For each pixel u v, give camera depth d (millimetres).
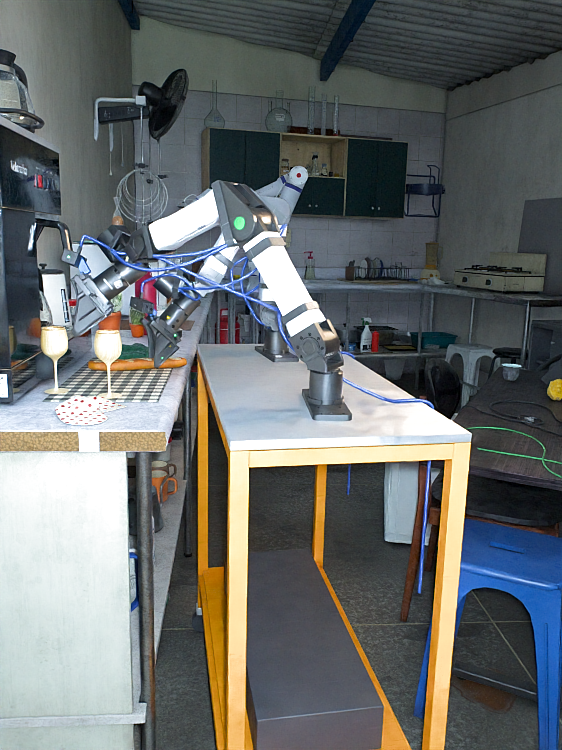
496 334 5134
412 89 5577
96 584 1176
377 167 5300
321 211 5236
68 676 1209
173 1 4421
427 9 4013
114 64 4181
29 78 2429
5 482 1124
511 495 2023
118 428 1129
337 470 3495
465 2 3795
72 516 1146
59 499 1138
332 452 1011
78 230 3232
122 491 1143
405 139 5661
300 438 998
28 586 1167
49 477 1128
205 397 1872
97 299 1350
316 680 1348
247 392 1290
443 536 1090
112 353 1305
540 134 4562
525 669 1891
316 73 5311
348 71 5384
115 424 1152
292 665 1394
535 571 1563
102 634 1197
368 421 1102
